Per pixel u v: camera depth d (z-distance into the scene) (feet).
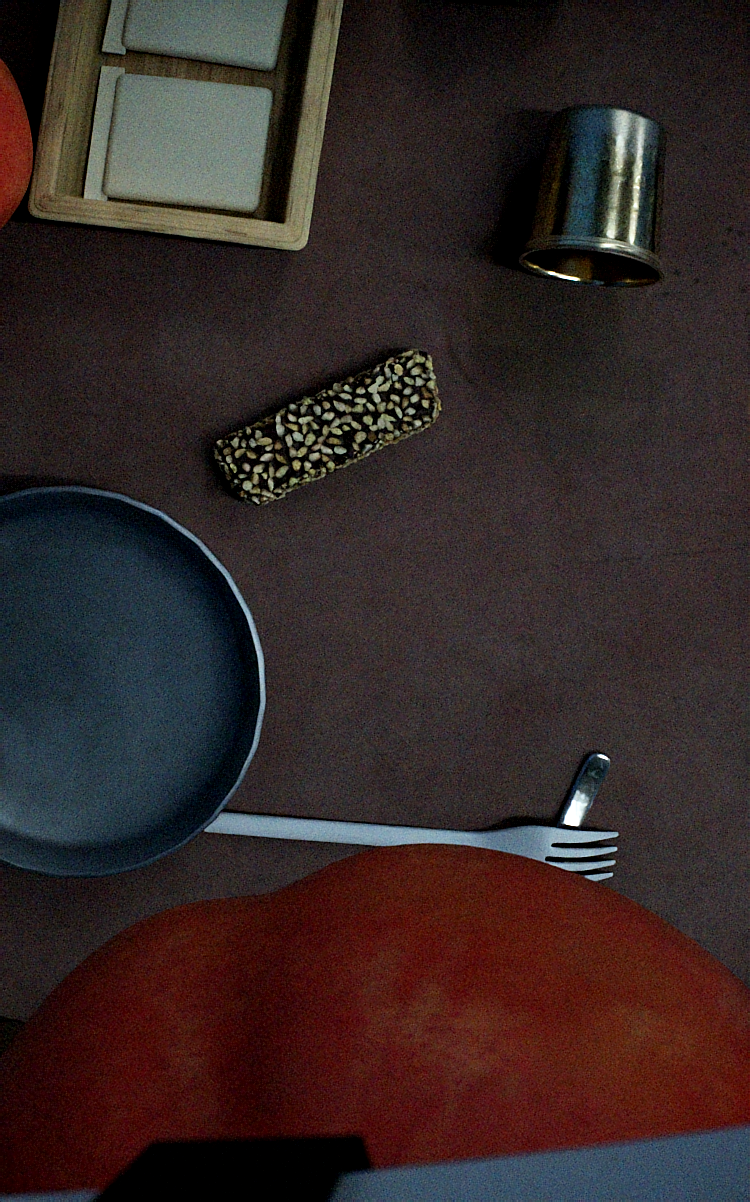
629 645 1.485
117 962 0.351
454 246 1.429
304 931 0.325
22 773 1.470
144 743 1.467
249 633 1.401
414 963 0.302
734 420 1.455
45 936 1.522
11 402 1.445
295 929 0.328
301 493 1.461
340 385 1.416
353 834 1.491
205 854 1.511
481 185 1.421
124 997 0.329
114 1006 0.327
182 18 1.347
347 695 1.489
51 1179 0.288
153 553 1.438
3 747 1.466
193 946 0.348
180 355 1.441
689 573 1.476
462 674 1.488
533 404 1.447
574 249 1.286
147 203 1.392
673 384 1.450
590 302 1.434
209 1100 0.295
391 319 1.438
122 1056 0.308
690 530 1.470
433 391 1.404
